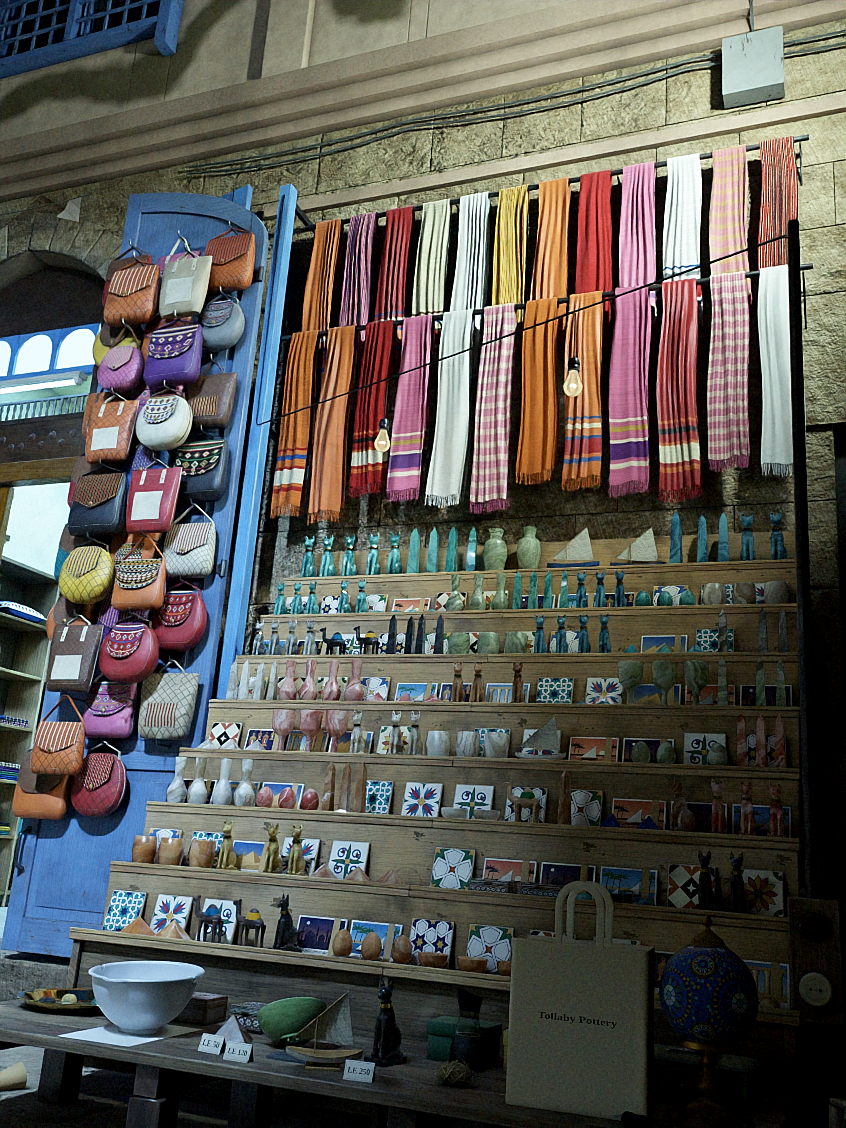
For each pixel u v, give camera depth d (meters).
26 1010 2.610
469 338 4.321
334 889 2.909
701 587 3.601
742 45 4.361
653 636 3.478
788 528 3.829
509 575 3.892
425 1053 2.415
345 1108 2.619
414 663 3.627
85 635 4.244
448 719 3.373
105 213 5.665
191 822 3.298
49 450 5.550
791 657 3.168
